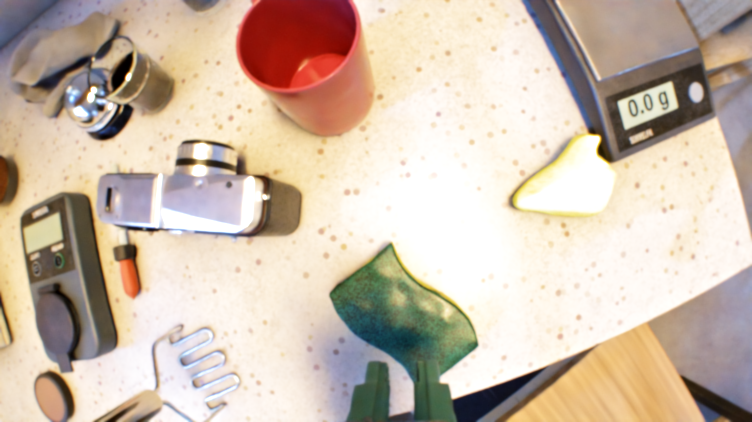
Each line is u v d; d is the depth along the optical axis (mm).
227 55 286
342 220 273
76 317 261
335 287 247
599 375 346
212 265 282
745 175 1046
